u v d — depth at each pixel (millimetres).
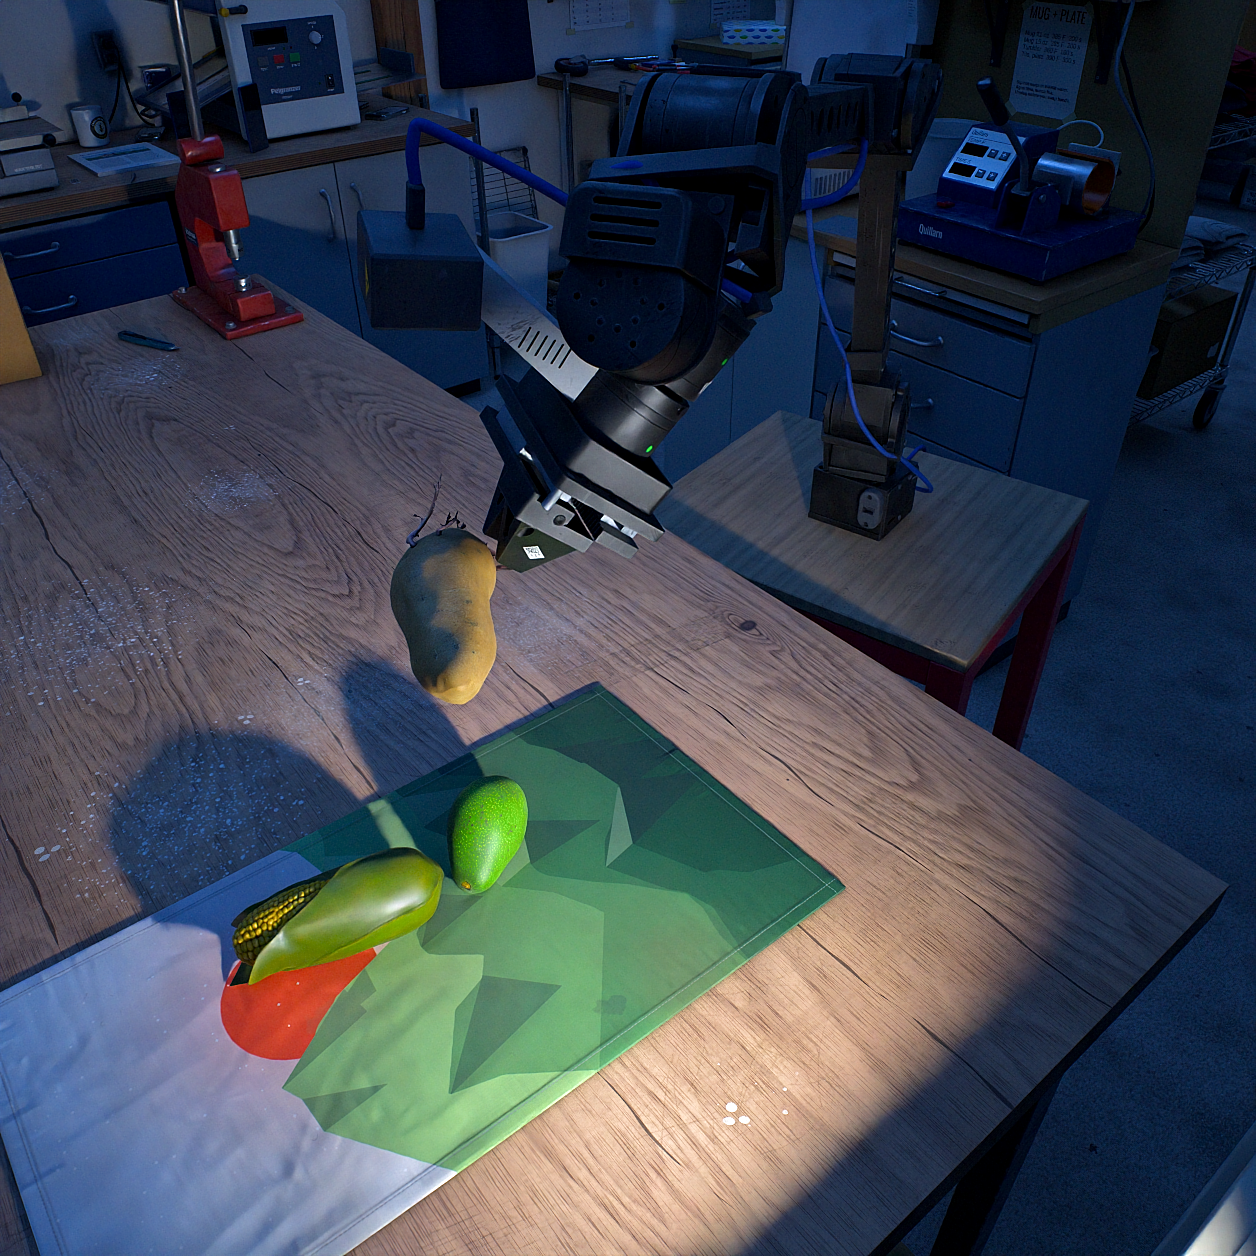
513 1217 574
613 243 424
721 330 487
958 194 1958
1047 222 1805
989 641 1100
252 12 2668
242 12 2640
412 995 685
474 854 732
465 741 886
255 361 1556
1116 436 2177
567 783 841
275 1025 668
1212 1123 1491
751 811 814
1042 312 1752
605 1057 649
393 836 797
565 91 3637
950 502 1293
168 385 1491
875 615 1105
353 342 1610
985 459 1963
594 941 719
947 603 1121
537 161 4003
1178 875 761
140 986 691
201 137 1569
